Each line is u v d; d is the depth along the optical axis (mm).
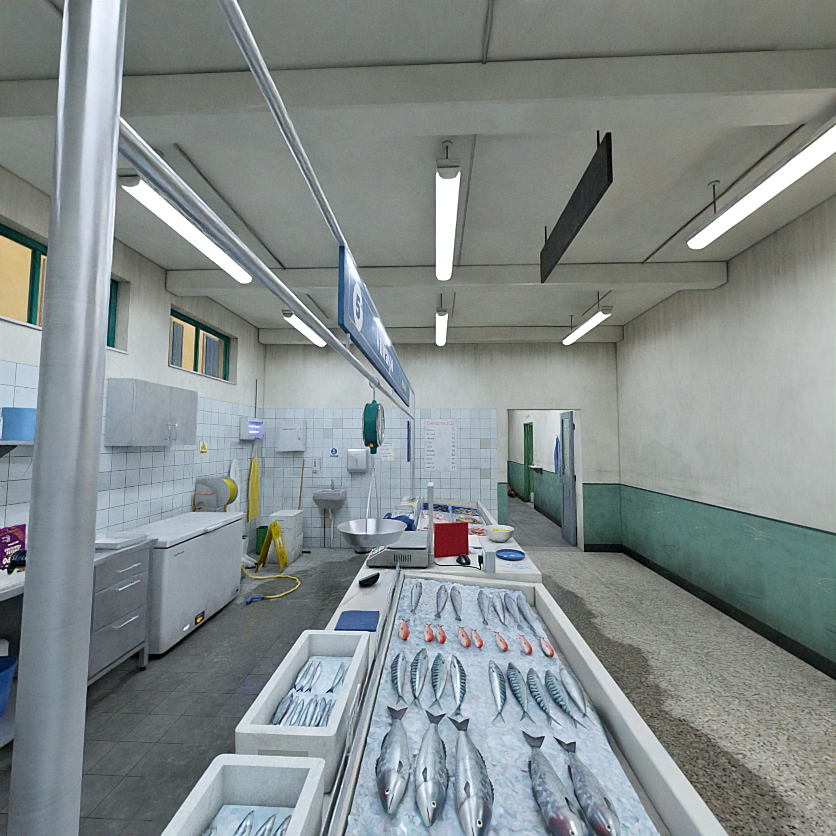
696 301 3921
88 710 2237
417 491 5656
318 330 890
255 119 1748
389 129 1801
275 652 2857
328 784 723
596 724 994
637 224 2925
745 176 2363
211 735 2051
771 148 2164
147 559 2637
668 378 4392
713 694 2405
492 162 2281
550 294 4323
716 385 3639
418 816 704
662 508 4504
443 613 1539
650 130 2042
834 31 1547
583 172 2363
